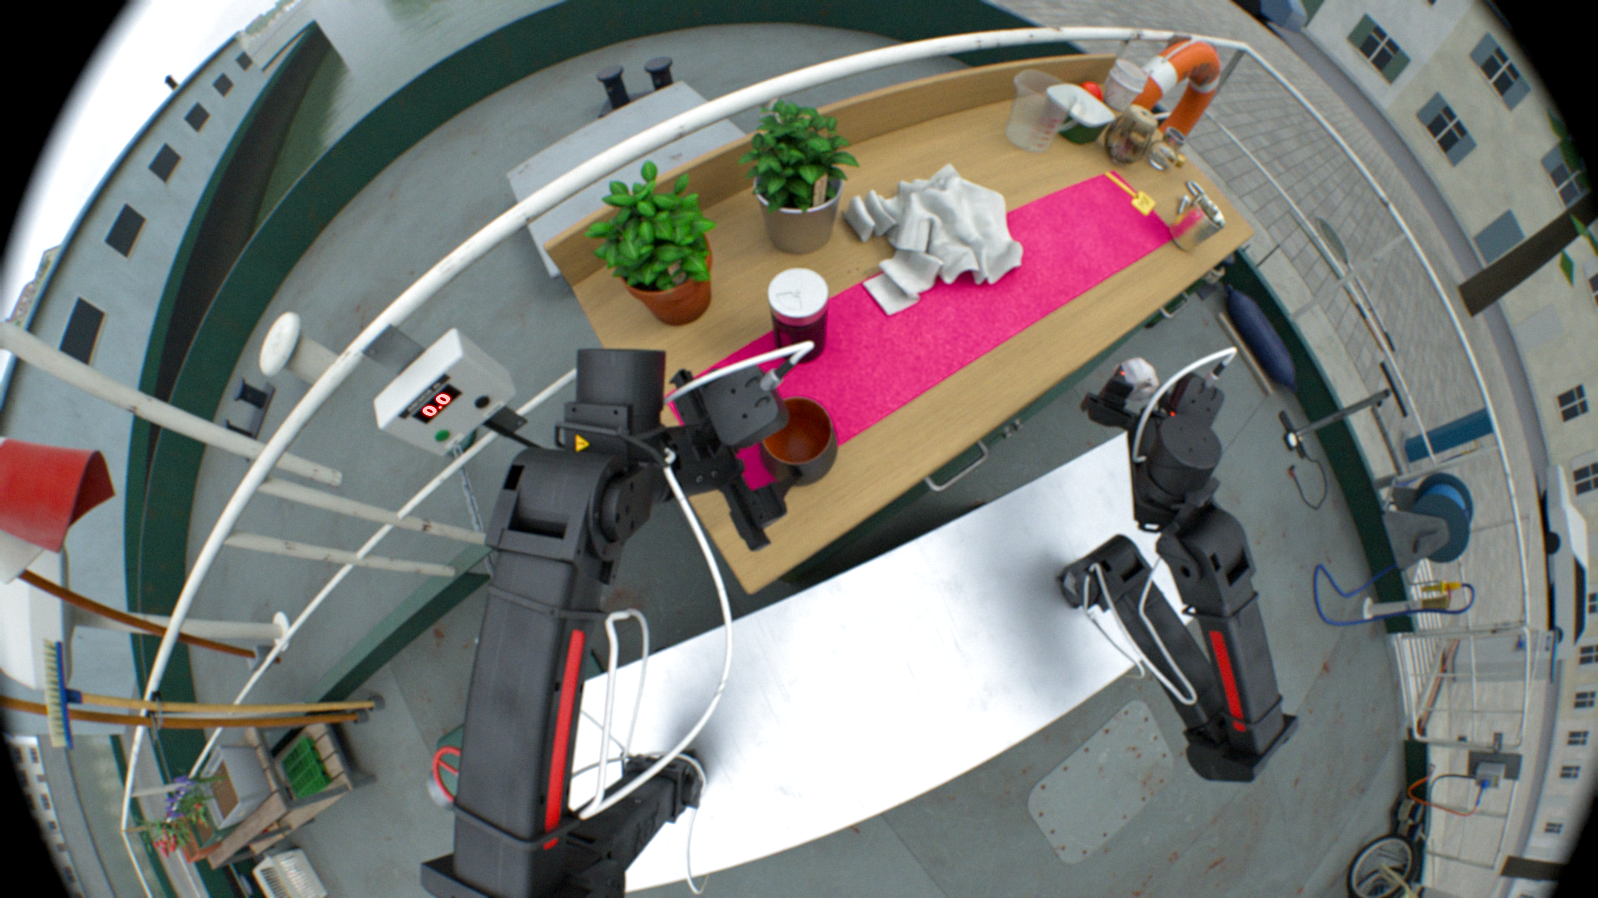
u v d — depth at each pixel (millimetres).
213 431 741
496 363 646
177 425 579
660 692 596
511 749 187
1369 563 1312
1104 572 493
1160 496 360
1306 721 1197
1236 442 1435
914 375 565
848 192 629
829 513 536
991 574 626
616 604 1334
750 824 559
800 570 965
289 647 1265
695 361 573
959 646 608
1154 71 686
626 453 287
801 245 582
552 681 206
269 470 432
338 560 712
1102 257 609
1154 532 411
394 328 464
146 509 967
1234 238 642
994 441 1224
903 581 625
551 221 1400
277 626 1236
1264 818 1121
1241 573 324
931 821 1204
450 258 463
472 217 1661
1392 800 1011
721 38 1915
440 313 1554
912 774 573
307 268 1689
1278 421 1458
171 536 1192
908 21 1754
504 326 1528
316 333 1576
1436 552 776
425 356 529
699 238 483
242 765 624
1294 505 1384
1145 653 466
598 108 1791
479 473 1416
